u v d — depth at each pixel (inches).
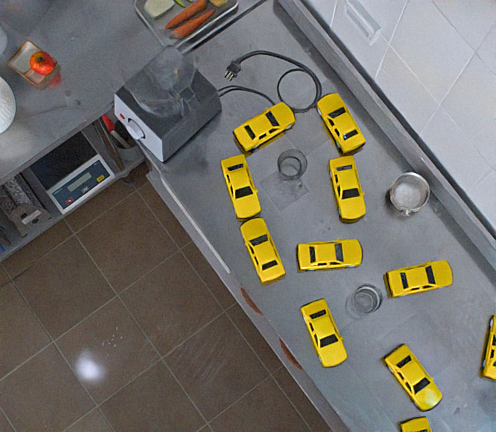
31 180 117.10
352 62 89.60
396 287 84.51
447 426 83.06
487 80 66.46
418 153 85.43
